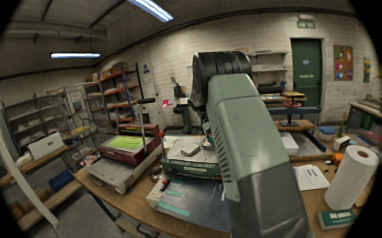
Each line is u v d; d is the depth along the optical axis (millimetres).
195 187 453
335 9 1101
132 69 3427
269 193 92
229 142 130
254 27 2027
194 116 3197
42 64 2303
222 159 152
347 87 1517
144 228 554
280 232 68
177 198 411
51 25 1731
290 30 1755
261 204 88
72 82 3328
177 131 3382
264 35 2010
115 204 461
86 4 1868
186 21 2468
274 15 1774
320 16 1347
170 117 3473
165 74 3106
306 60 1921
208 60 179
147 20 2762
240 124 133
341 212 176
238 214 104
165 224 368
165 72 3087
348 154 204
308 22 1521
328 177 341
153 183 594
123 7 2562
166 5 2465
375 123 1189
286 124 661
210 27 2347
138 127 861
